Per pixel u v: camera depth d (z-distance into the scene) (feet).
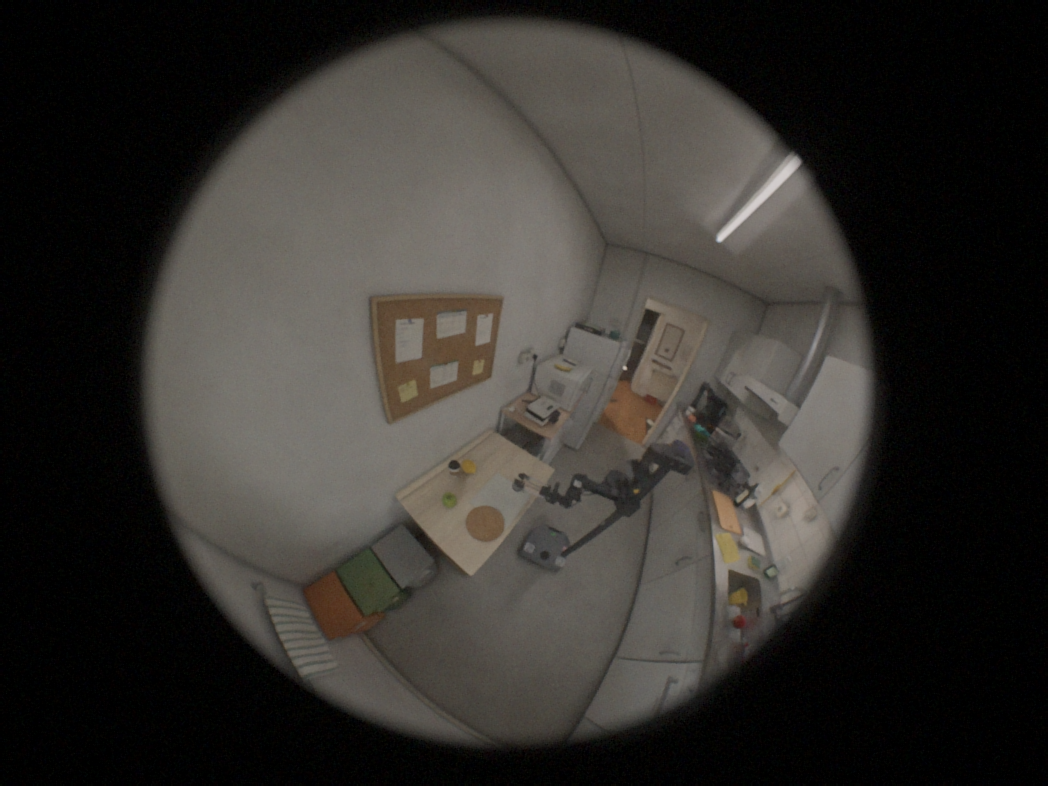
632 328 7.342
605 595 2.907
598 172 2.346
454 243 1.902
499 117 1.167
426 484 3.045
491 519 2.692
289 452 1.181
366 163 0.768
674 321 10.754
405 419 2.431
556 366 5.096
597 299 7.846
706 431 5.067
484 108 0.981
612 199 3.192
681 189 1.753
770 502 1.643
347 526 1.997
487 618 2.439
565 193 3.015
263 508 0.899
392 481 2.594
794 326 2.020
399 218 1.291
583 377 4.952
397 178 1.040
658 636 1.152
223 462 0.561
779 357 2.266
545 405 4.579
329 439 1.565
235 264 0.418
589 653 1.637
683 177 1.450
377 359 1.742
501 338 3.538
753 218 1.149
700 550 1.967
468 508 2.825
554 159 2.248
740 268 2.887
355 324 1.456
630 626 1.869
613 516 2.456
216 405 0.519
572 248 4.348
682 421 5.998
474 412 3.825
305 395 1.244
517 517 2.817
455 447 3.761
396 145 0.817
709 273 4.576
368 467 2.127
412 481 3.013
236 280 0.470
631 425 9.965
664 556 2.835
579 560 3.841
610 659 1.400
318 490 1.527
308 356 1.179
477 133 1.192
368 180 0.879
